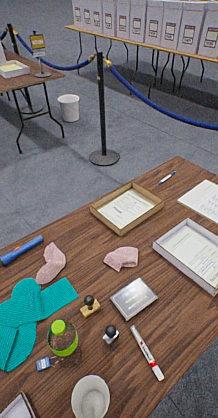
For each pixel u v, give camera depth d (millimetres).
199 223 1021
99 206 1102
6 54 3173
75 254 926
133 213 1063
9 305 787
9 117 3552
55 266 847
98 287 829
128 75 4733
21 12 10431
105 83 4458
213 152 2781
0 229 2044
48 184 2453
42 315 752
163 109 1821
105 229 1010
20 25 8577
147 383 641
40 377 657
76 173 2574
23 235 1992
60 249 944
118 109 3668
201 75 4296
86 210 1092
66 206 2220
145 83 4403
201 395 1244
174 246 932
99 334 726
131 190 1176
